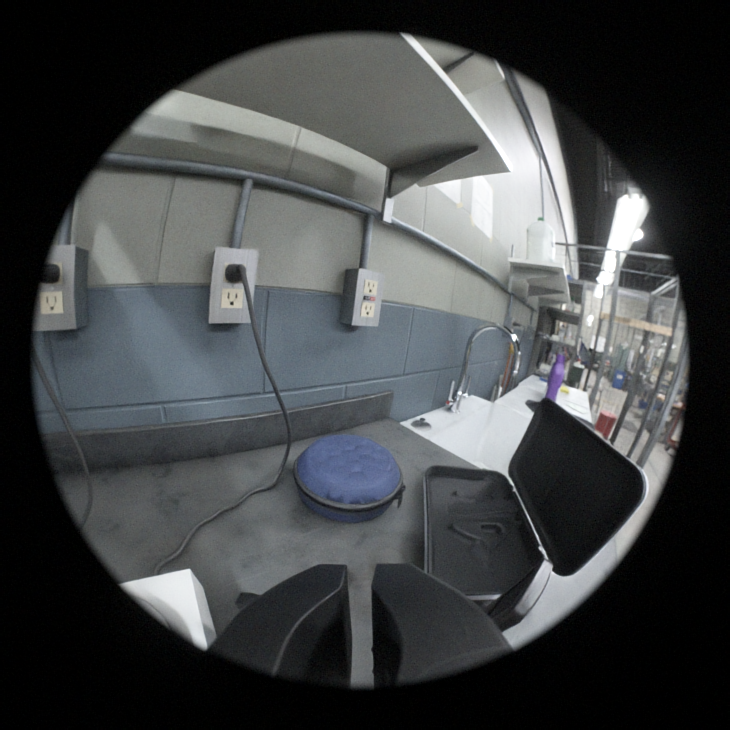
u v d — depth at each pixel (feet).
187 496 0.897
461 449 2.860
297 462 1.173
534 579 0.288
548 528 0.725
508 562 0.681
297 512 1.018
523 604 0.243
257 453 1.424
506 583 0.578
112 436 0.814
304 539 0.860
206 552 0.643
